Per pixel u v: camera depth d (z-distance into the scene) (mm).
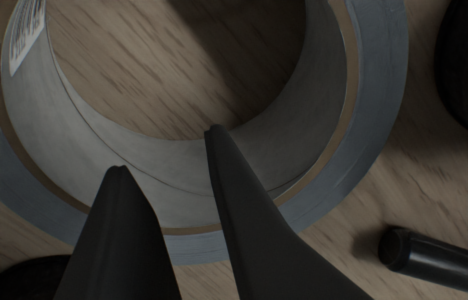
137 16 151
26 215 131
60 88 153
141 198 78
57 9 148
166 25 154
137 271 65
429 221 212
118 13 150
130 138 168
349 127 127
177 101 169
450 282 208
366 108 125
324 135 132
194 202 148
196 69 163
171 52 159
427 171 197
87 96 164
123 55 158
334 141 129
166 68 162
